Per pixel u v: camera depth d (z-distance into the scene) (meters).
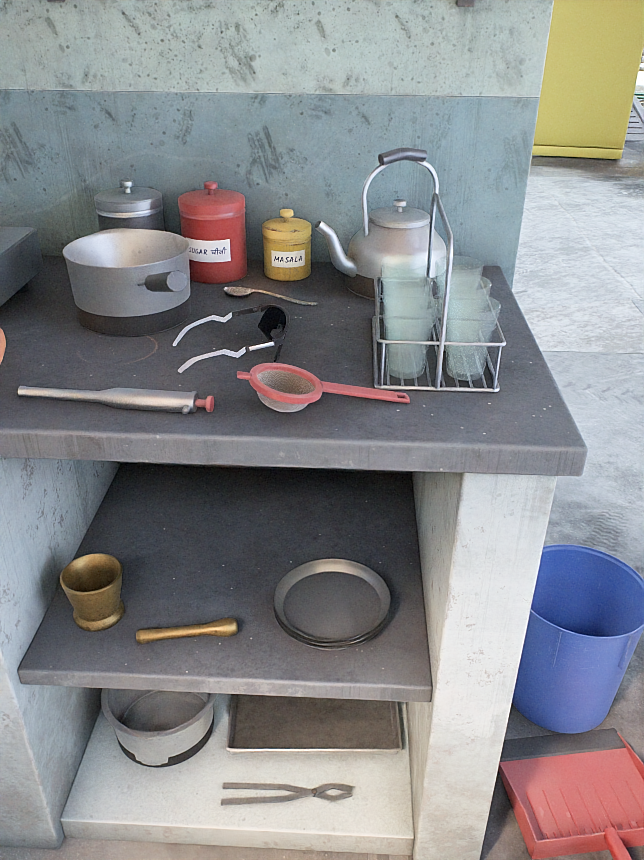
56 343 0.941
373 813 1.201
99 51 1.087
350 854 1.195
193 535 1.263
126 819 1.189
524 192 1.160
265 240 1.126
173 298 0.961
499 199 1.167
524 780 1.303
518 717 1.420
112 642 1.058
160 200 1.114
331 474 1.423
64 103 1.126
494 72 1.077
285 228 1.106
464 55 1.068
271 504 1.340
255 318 1.016
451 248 0.758
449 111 1.106
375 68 1.082
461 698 0.972
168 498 1.353
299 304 1.061
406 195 1.171
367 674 1.013
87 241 1.010
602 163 5.796
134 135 1.144
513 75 1.078
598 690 1.322
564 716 1.363
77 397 0.796
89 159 1.166
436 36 1.057
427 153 1.137
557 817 1.247
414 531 1.277
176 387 0.842
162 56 1.087
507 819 1.247
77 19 1.068
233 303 1.062
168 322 0.969
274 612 1.089
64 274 1.161
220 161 1.158
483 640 0.918
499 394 0.834
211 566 1.197
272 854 1.194
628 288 3.426
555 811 1.256
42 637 1.065
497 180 1.153
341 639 1.024
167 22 1.064
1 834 1.181
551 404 0.815
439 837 1.129
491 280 1.153
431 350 0.932
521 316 1.029
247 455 0.761
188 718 1.349
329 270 1.187
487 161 1.139
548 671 1.319
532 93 1.089
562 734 1.388
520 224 1.185
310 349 0.932
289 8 1.048
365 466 0.761
